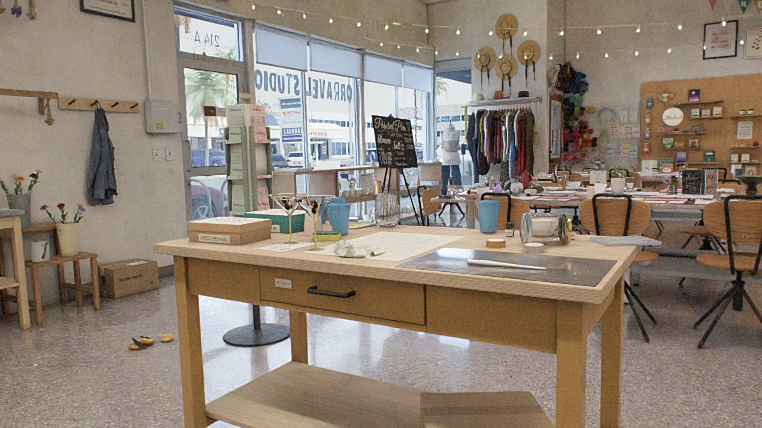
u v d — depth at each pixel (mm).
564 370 1125
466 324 1241
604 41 9487
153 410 2480
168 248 1671
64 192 4414
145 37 4941
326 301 1437
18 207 3944
